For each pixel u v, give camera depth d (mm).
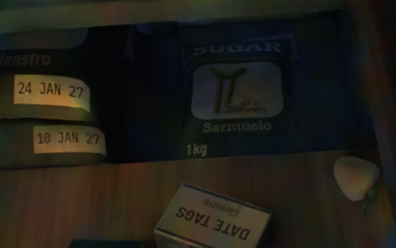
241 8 763
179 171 770
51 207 751
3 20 771
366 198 713
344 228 707
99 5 759
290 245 699
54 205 752
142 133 1178
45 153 982
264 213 683
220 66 1085
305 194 737
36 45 951
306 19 1333
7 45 957
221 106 1030
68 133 982
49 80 924
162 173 770
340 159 723
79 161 981
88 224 733
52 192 764
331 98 1197
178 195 705
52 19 771
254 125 1002
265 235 683
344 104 1186
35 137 984
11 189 771
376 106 205
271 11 766
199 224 680
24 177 780
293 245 699
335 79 1225
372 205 722
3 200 762
